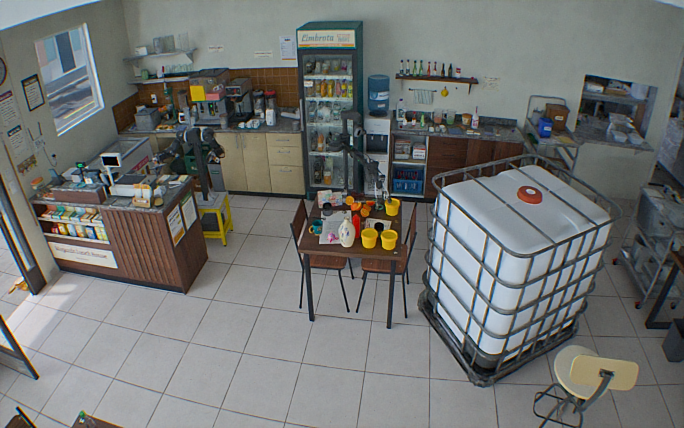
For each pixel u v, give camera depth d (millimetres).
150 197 3272
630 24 3630
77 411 2673
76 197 3411
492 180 2935
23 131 3431
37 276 3773
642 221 3374
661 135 4144
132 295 3771
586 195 4833
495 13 4000
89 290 3833
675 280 3003
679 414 2302
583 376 1830
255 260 4173
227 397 2850
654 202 3111
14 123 3299
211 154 3716
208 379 2982
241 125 4703
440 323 3209
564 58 4053
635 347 2896
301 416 2717
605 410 2484
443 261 2981
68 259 3935
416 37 4340
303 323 3447
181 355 3173
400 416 2678
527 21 3955
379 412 2717
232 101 5070
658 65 3752
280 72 4865
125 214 3392
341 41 3930
